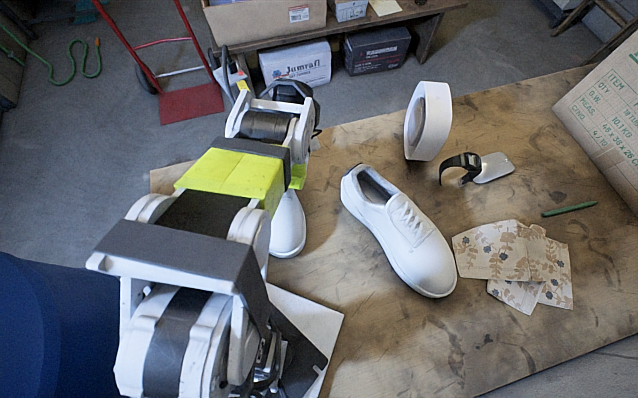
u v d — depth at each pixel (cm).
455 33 209.7
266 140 26.6
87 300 54.0
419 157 59.2
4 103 173.1
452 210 59.6
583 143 65.5
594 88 60.4
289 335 47.2
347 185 52.8
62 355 43.1
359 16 151.5
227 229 16.5
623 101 56.1
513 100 72.1
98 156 163.6
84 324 50.0
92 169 160.1
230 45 142.3
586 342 49.5
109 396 52.4
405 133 67.1
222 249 14.5
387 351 48.7
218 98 181.3
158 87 175.9
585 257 55.7
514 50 202.7
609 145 60.4
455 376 47.3
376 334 49.8
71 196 153.1
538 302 52.0
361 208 52.5
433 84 54.6
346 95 184.1
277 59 161.0
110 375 52.6
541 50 202.9
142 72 167.0
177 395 15.3
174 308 16.5
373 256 55.4
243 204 18.4
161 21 212.6
